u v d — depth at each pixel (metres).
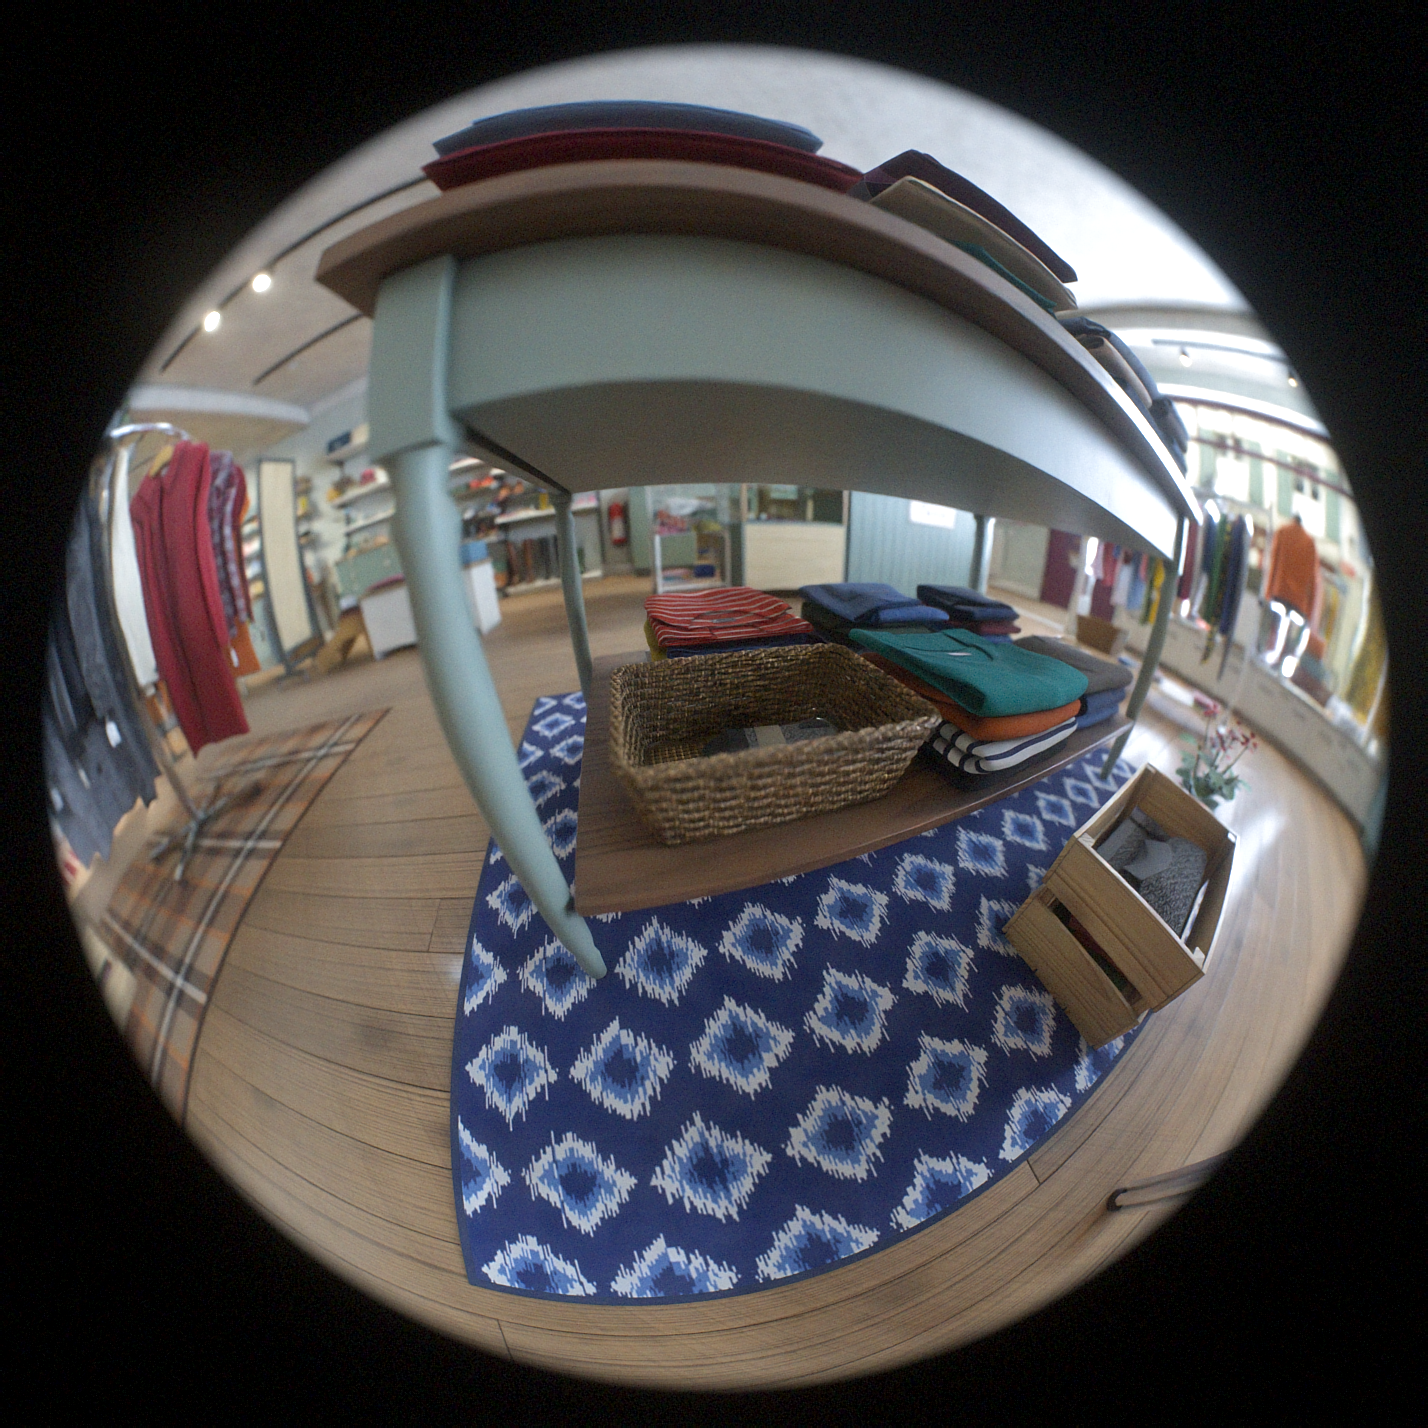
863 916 0.499
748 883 0.366
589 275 0.110
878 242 0.092
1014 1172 0.113
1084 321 0.133
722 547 2.477
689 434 0.304
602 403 0.189
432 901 0.504
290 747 0.924
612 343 0.141
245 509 0.479
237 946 0.246
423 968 0.390
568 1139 0.224
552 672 1.401
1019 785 0.449
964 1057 0.278
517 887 0.551
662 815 0.354
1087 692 0.503
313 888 0.452
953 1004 0.348
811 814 0.428
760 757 0.329
